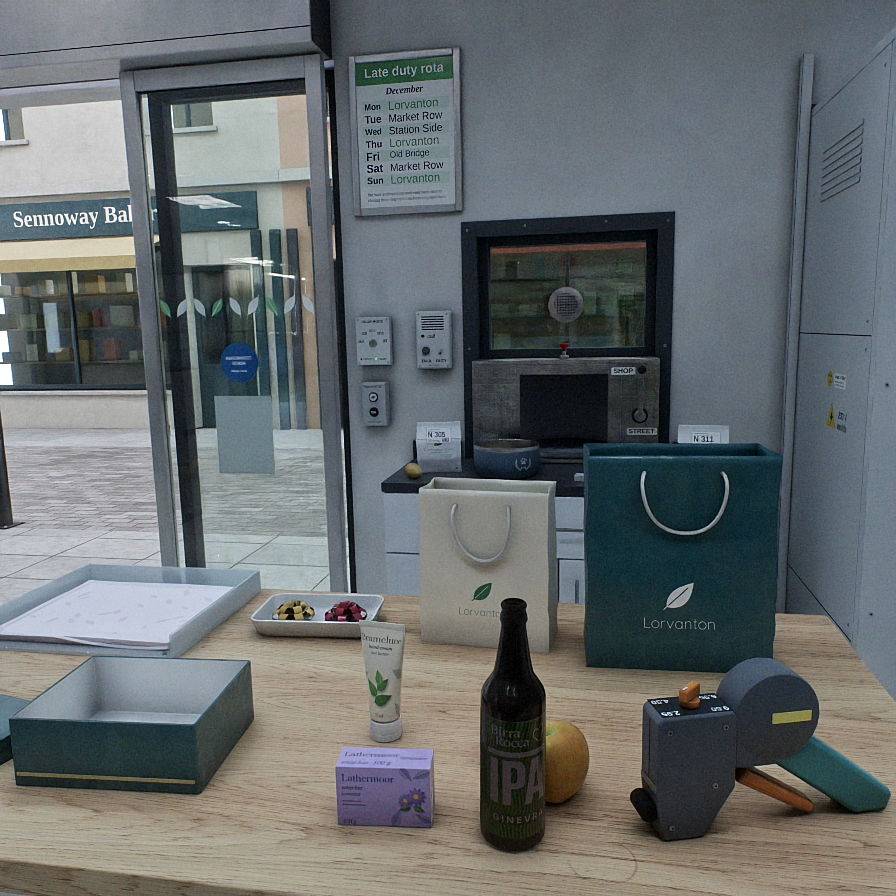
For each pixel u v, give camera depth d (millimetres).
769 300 2201
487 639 1099
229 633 1172
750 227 2180
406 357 2431
